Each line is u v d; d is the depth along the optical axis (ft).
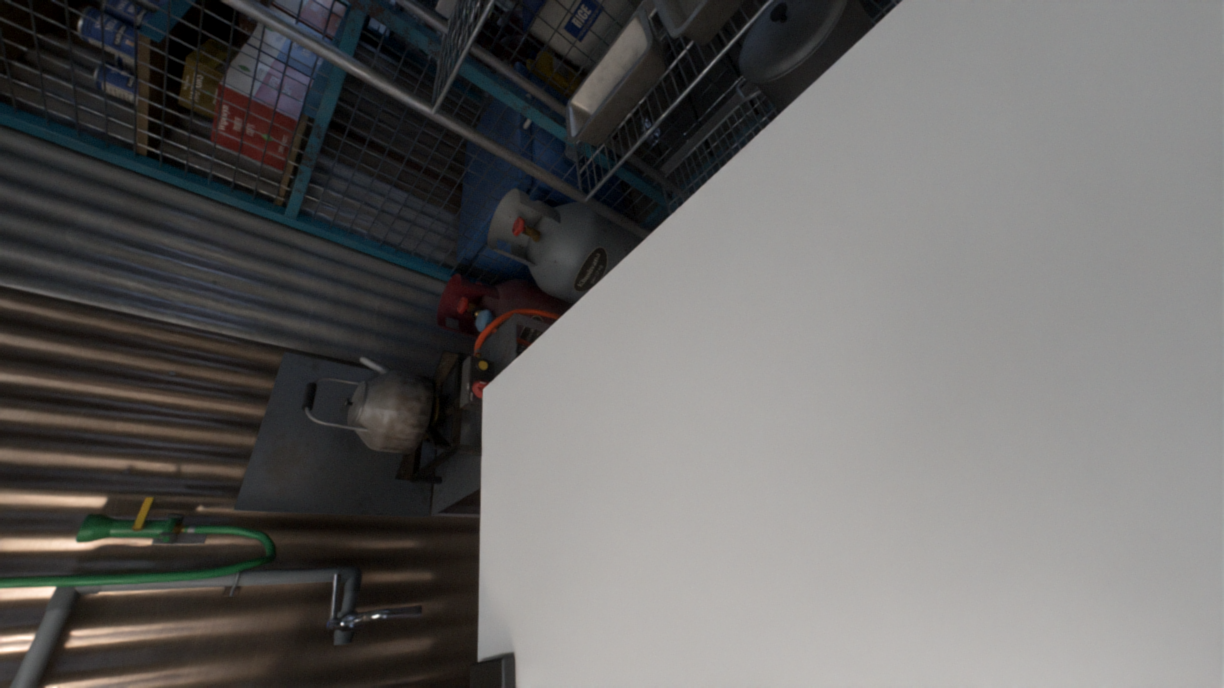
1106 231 0.566
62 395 3.008
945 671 0.567
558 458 1.335
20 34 3.663
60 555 2.686
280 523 3.413
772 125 1.049
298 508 3.399
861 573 0.665
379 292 4.930
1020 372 0.591
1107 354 0.536
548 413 1.446
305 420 3.712
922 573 0.611
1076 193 0.598
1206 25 0.549
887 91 0.849
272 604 3.151
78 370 3.089
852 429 0.730
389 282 5.019
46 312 3.134
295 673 3.086
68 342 3.116
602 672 0.985
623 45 3.085
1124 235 0.552
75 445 2.908
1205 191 0.512
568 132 3.260
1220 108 0.521
